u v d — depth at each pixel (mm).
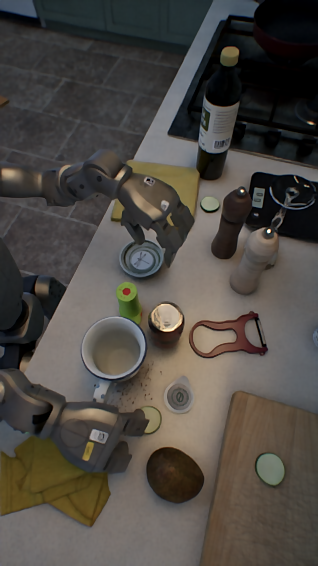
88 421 420
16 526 501
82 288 677
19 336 786
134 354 599
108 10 2439
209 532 476
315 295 662
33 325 817
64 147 2156
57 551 487
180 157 838
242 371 597
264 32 986
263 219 725
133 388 588
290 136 857
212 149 714
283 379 590
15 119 2286
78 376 598
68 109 2325
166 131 882
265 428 535
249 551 466
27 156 2125
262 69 950
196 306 655
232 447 523
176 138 869
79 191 526
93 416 422
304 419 540
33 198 1968
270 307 652
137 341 537
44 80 2475
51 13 2597
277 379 590
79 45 2670
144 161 834
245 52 1024
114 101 2355
